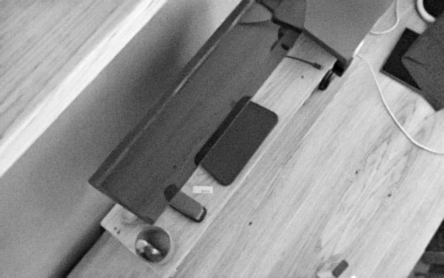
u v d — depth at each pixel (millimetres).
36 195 769
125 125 900
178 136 724
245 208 1112
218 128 877
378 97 1202
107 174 591
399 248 1073
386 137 1165
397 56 1232
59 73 243
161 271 950
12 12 257
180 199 941
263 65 892
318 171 1139
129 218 917
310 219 1100
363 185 1125
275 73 1096
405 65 1221
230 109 873
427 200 1109
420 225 1090
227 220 1104
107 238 1096
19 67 245
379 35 1263
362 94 1206
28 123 237
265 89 1083
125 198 684
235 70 774
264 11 732
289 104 1069
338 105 1197
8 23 254
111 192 630
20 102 238
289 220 1100
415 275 1318
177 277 1063
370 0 1078
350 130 1173
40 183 755
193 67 637
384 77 1221
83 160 838
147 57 803
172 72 936
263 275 1060
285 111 1063
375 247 1075
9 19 255
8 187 681
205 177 1015
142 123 611
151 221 853
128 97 836
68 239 1014
